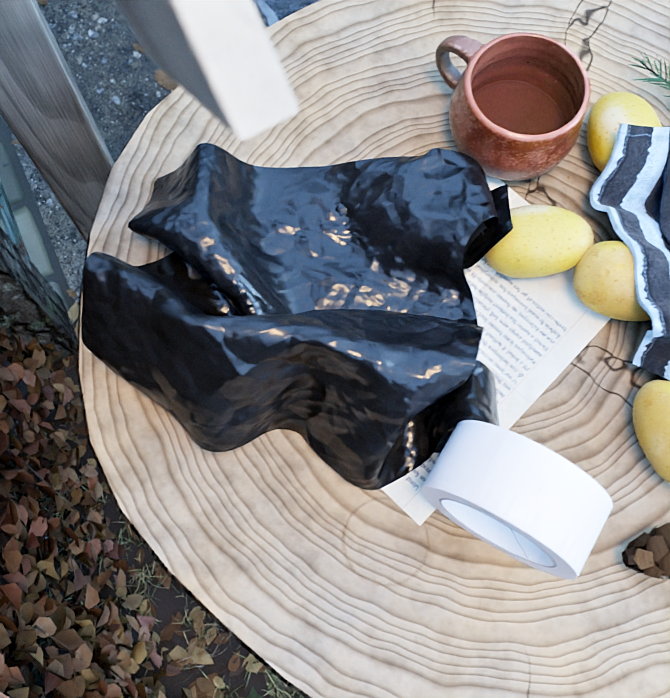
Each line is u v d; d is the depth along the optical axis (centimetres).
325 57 68.0
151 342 53.4
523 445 48.2
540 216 58.8
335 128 66.1
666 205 61.3
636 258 56.9
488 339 60.9
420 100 66.9
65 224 177.1
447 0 69.7
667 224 61.2
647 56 68.3
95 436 58.7
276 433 58.8
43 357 149.3
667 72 67.9
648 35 68.9
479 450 49.2
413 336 52.7
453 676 54.3
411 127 66.2
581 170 65.2
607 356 60.7
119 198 64.1
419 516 57.1
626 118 61.1
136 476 57.9
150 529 56.8
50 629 104.0
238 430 55.6
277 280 61.3
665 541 53.9
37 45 78.7
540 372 60.2
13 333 142.6
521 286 62.1
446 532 56.9
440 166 61.1
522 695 54.0
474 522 55.5
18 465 122.9
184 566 56.1
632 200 62.8
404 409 51.6
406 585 55.9
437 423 55.8
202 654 151.8
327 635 54.9
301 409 56.8
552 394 59.9
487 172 62.6
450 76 64.5
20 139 89.8
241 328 50.5
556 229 58.2
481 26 69.0
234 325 50.6
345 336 50.9
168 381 54.1
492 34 68.8
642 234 60.2
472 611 55.4
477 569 56.2
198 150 61.0
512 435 48.7
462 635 55.0
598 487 48.4
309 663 54.4
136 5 26.6
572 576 50.3
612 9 69.6
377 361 50.4
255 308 58.2
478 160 61.7
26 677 103.9
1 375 131.0
